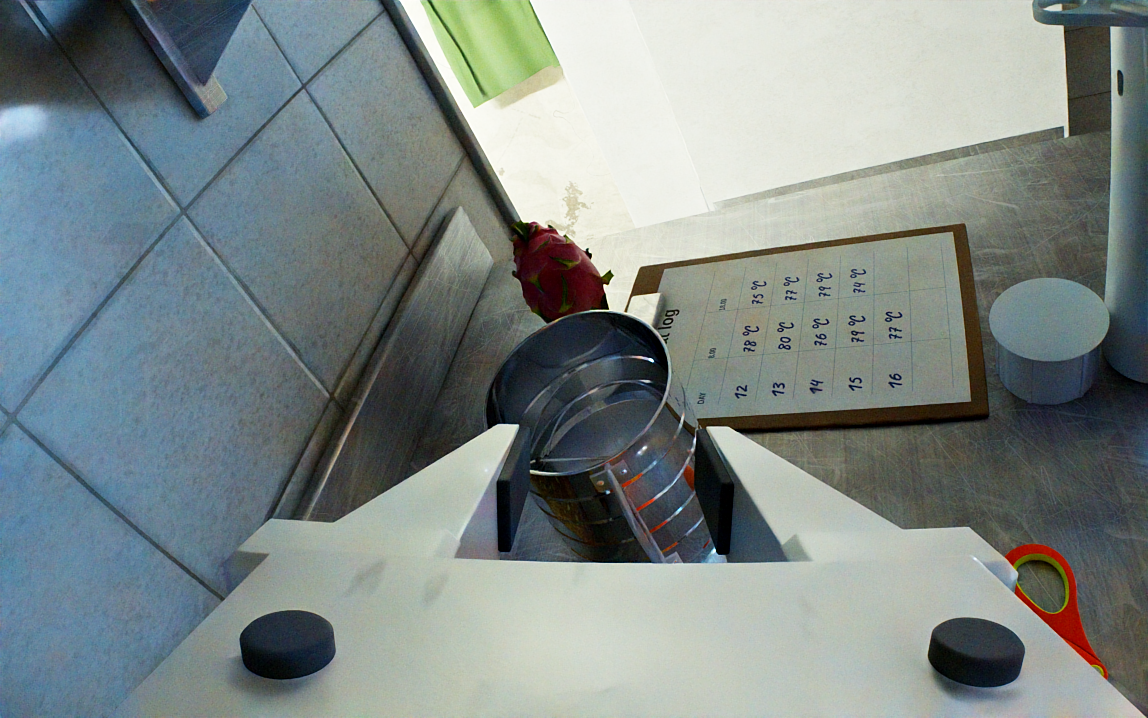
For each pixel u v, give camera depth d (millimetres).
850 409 507
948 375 488
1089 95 1704
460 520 88
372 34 750
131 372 451
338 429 613
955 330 512
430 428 705
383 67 761
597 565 58
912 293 557
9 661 342
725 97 1735
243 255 556
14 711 337
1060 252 520
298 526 77
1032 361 422
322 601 51
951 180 638
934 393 483
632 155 1953
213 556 486
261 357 560
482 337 777
